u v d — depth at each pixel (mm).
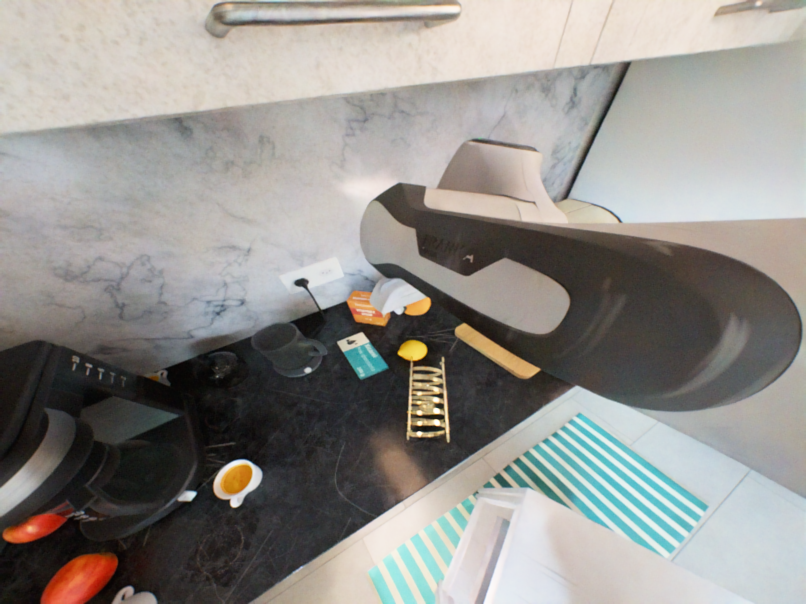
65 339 534
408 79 232
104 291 506
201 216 494
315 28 183
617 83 770
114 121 171
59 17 137
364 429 533
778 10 387
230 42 170
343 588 909
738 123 620
